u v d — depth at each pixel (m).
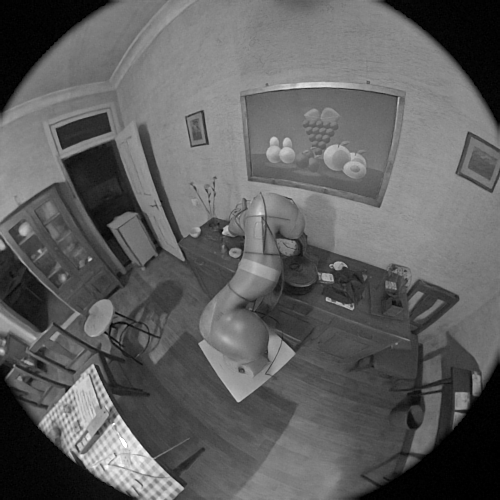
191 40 0.478
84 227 1.458
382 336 0.549
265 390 0.979
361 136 0.507
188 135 1.033
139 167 1.447
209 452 0.541
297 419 0.740
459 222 0.355
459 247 0.392
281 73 0.495
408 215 0.558
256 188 1.049
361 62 0.285
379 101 0.358
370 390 0.766
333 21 0.193
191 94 0.791
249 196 1.126
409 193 0.504
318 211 0.892
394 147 0.431
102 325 0.812
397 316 0.531
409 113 0.308
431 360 0.598
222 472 0.399
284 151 0.776
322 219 0.907
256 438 0.648
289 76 0.491
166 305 1.726
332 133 0.578
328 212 0.856
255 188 1.054
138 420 0.667
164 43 0.521
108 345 1.226
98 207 2.828
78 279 1.278
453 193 0.332
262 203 0.445
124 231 1.801
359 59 0.280
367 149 0.526
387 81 0.280
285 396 0.916
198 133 0.981
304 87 0.486
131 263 2.326
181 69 0.666
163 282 2.023
